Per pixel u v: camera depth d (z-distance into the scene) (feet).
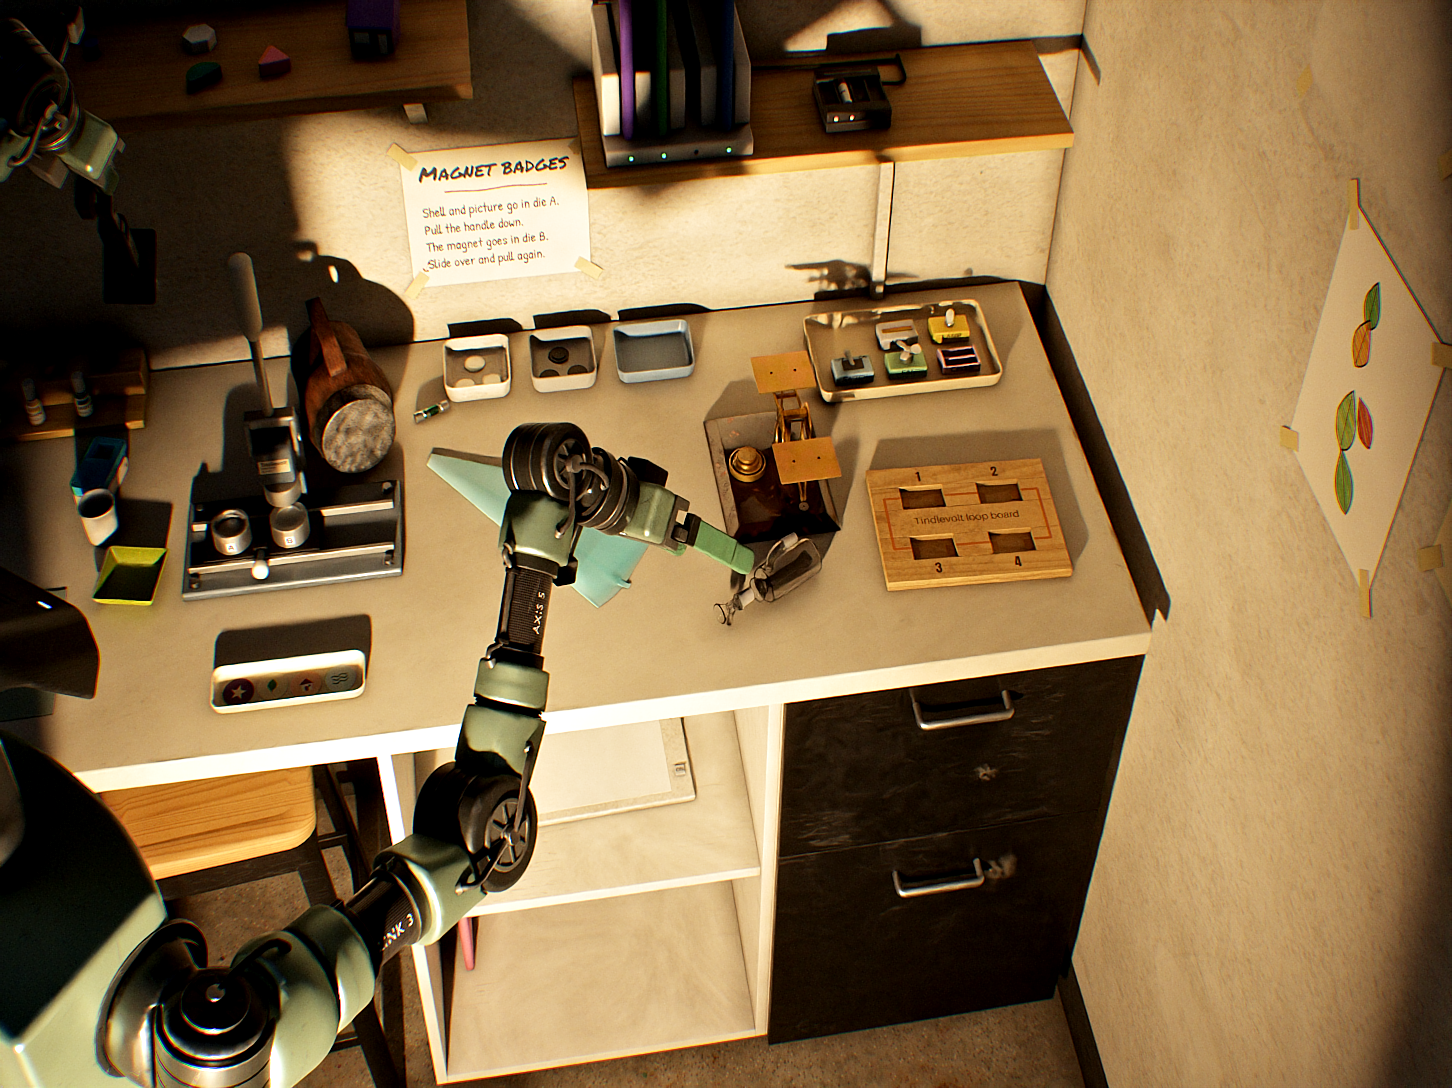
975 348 8.340
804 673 7.114
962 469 7.835
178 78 6.814
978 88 7.660
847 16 7.705
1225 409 6.724
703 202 8.196
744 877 8.918
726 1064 9.307
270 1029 4.449
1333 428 5.817
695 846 8.252
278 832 7.689
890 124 7.429
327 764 8.837
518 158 7.864
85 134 5.464
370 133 7.658
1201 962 7.448
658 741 8.609
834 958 8.597
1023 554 7.504
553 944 9.304
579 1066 9.280
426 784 5.267
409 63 6.900
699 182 8.122
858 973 8.721
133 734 6.835
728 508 7.670
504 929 9.357
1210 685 7.109
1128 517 7.926
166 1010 4.399
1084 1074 9.249
